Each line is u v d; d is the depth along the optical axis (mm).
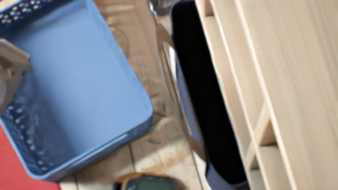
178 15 1260
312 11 668
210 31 1014
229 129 1411
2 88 898
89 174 1409
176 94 1438
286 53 662
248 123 830
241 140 987
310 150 647
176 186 1385
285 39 665
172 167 1406
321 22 666
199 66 1433
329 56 661
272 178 818
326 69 659
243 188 1210
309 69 659
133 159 1412
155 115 1424
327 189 641
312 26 666
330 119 651
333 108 653
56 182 1407
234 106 995
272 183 817
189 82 1429
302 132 650
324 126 650
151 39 1450
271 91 657
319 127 650
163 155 1411
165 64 1441
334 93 655
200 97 1423
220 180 1171
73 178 1409
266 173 819
